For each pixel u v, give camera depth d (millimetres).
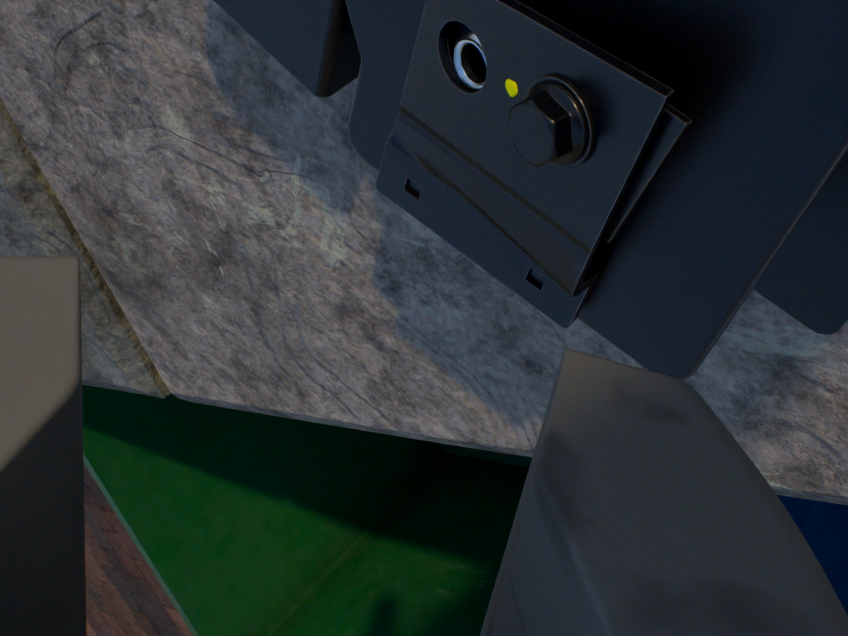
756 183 239
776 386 344
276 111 417
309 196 434
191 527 1096
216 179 467
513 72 247
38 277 107
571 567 83
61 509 95
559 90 235
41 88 514
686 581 83
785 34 216
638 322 283
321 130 407
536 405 423
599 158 237
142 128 480
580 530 86
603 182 239
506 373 423
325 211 433
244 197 461
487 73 254
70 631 105
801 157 229
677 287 269
